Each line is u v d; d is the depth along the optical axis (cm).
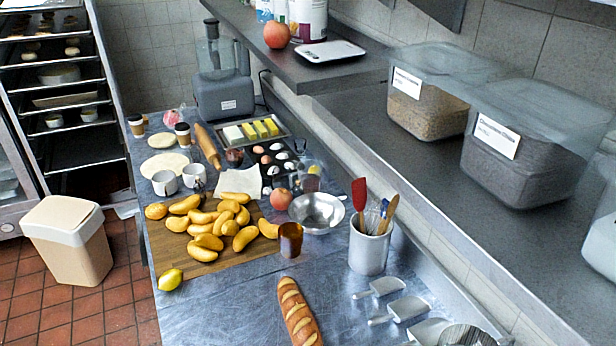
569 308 45.6
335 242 133.7
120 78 298.9
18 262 247.8
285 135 187.6
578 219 57.9
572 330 43.4
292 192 156.0
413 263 122.3
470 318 103.4
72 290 230.3
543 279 49.0
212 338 104.9
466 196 62.3
